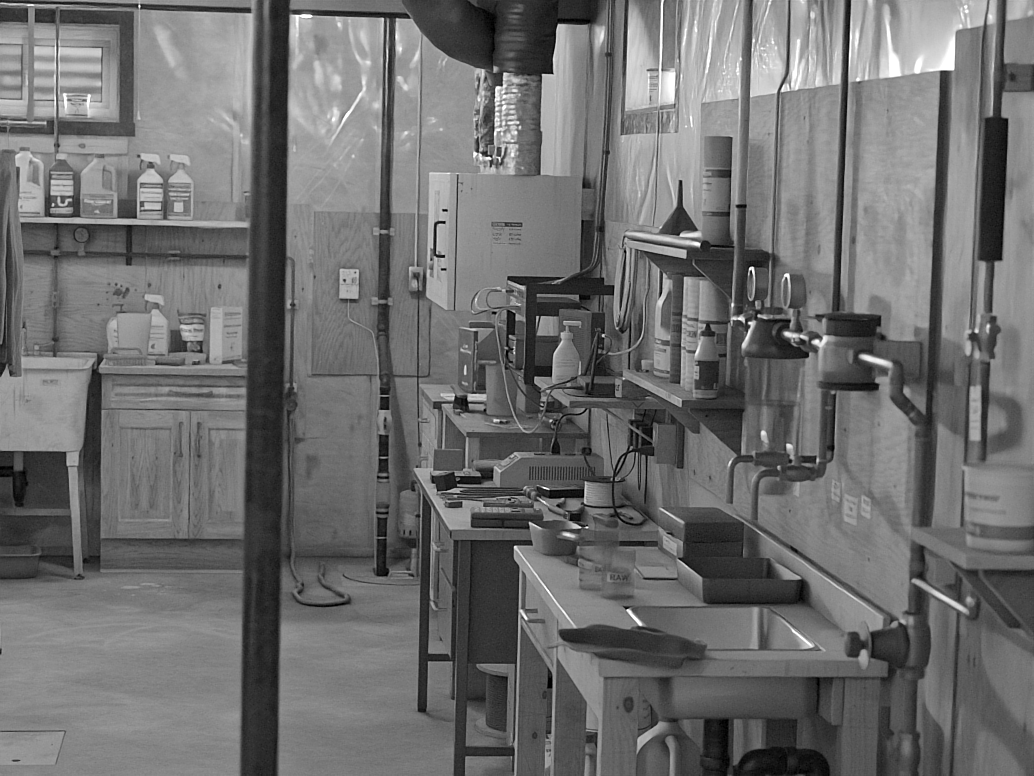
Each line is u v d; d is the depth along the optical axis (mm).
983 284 3404
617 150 7108
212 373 9473
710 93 5771
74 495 9381
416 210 9987
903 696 4033
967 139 3666
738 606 4490
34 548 9576
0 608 8743
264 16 2800
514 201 7446
